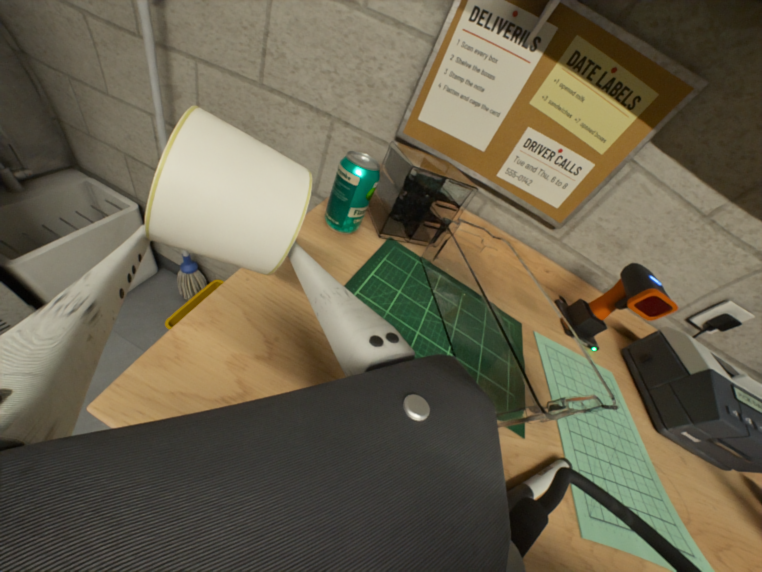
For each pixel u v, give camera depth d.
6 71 0.634
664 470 0.313
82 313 0.053
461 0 0.324
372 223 0.470
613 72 0.313
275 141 0.593
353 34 0.409
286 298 0.286
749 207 0.357
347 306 0.085
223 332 0.232
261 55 0.474
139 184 0.862
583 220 0.478
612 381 0.415
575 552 0.199
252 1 0.413
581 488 0.053
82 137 0.801
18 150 0.725
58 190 0.807
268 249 0.114
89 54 0.578
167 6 0.454
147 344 0.943
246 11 0.427
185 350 0.208
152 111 0.640
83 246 0.757
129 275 0.081
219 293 0.258
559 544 0.201
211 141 0.090
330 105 0.502
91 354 0.053
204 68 0.523
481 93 0.395
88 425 0.701
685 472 0.326
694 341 0.381
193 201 0.090
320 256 0.355
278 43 0.451
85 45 0.564
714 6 0.261
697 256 0.430
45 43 0.597
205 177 0.089
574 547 0.202
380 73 0.438
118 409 0.161
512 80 0.368
